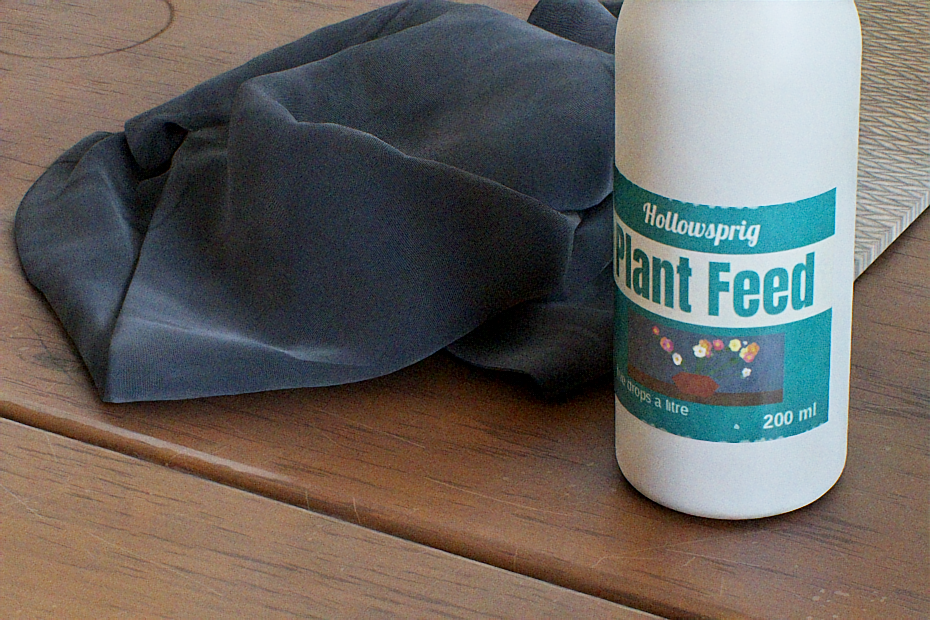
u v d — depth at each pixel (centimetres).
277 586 56.1
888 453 59.9
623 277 56.9
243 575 56.5
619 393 58.3
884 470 59.3
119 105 80.2
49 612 55.6
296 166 64.5
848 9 54.5
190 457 61.3
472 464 60.3
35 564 57.3
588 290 66.7
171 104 73.3
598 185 65.9
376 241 63.3
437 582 56.0
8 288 69.4
